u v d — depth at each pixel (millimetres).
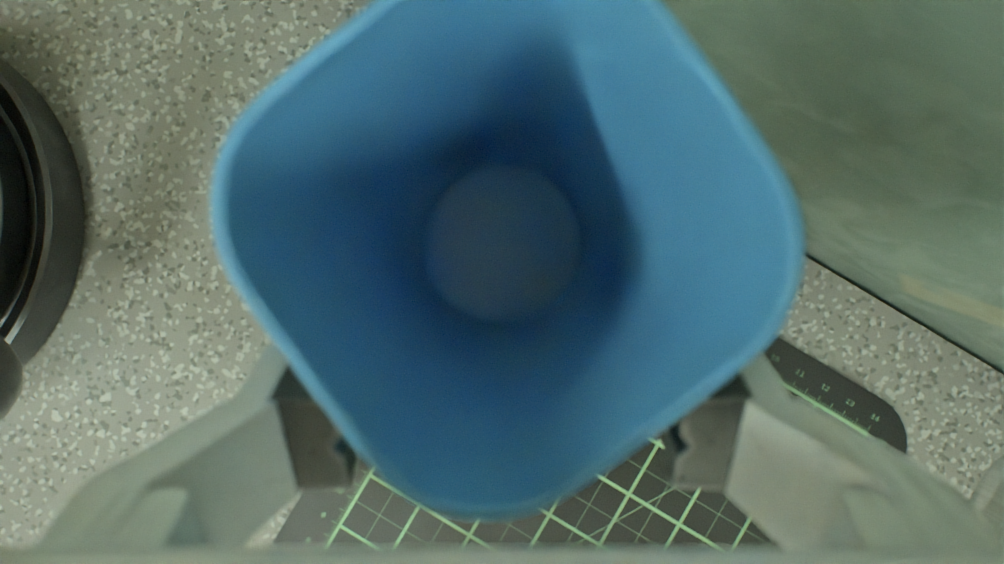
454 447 92
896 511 66
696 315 94
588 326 132
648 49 81
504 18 93
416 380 107
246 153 78
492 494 80
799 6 136
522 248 172
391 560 54
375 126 103
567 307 160
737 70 173
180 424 269
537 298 173
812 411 82
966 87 131
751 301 81
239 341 271
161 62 275
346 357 88
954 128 145
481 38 97
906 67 135
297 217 96
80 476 268
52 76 275
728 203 88
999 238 177
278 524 268
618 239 141
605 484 267
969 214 174
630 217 130
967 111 137
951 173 162
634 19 79
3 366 197
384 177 127
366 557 54
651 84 87
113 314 271
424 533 266
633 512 266
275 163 85
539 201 172
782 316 75
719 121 78
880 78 143
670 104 86
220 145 274
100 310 271
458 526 266
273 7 276
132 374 270
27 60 275
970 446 270
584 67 101
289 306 82
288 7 276
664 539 266
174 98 274
